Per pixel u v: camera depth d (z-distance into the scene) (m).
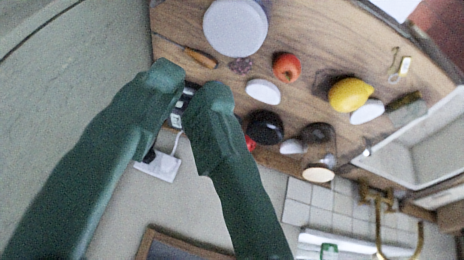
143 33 0.408
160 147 0.652
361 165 0.650
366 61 0.331
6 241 0.170
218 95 0.087
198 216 0.569
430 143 0.636
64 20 0.192
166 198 0.574
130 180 0.573
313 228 0.614
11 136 0.169
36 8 0.151
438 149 0.586
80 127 0.316
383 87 0.361
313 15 0.299
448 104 0.500
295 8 0.300
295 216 0.624
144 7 0.361
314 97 0.459
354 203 0.696
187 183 0.613
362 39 0.299
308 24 0.317
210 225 0.563
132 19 0.343
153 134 0.065
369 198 0.724
